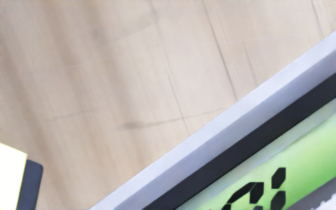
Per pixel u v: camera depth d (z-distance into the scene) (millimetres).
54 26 316
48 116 329
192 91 316
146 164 329
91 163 332
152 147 326
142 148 327
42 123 330
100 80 320
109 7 310
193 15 306
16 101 329
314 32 301
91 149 330
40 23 317
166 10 307
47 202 341
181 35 309
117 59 316
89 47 317
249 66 309
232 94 313
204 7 304
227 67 310
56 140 332
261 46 306
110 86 321
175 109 319
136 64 316
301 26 301
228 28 305
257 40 305
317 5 297
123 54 315
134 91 320
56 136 331
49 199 341
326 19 298
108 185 334
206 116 318
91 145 330
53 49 320
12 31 320
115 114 324
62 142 332
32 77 325
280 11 300
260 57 307
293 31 302
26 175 80
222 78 312
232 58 309
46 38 319
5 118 332
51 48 320
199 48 310
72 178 336
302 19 300
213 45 308
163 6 307
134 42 313
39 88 326
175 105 319
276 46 305
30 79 325
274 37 304
